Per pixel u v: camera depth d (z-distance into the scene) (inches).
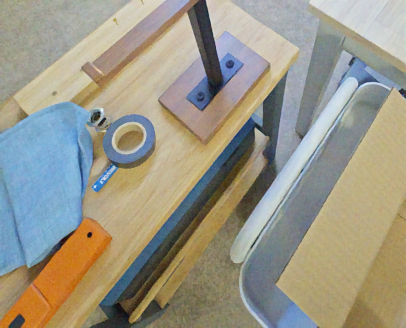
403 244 18.88
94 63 10.82
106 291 15.08
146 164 17.49
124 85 19.89
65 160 16.77
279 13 58.67
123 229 15.90
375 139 16.64
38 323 13.38
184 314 36.64
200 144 18.05
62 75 19.23
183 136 18.28
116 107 19.16
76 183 16.28
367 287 17.72
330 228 14.69
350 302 14.41
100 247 14.89
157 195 16.70
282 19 57.98
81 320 14.38
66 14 58.46
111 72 10.73
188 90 18.91
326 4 23.20
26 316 13.47
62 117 18.14
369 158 16.27
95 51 20.09
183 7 12.10
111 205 16.45
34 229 14.98
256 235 15.48
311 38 55.90
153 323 36.23
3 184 16.84
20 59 53.64
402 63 20.96
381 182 16.29
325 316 13.83
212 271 38.72
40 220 15.21
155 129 18.48
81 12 58.70
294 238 19.14
